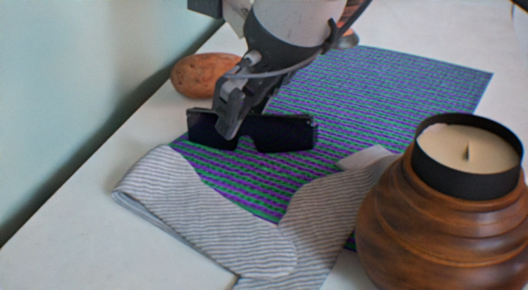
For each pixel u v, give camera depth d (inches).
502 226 13.97
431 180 14.78
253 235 19.50
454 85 27.87
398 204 15.58
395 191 15.88
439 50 32.09
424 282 14.55
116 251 19.91
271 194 21.74
